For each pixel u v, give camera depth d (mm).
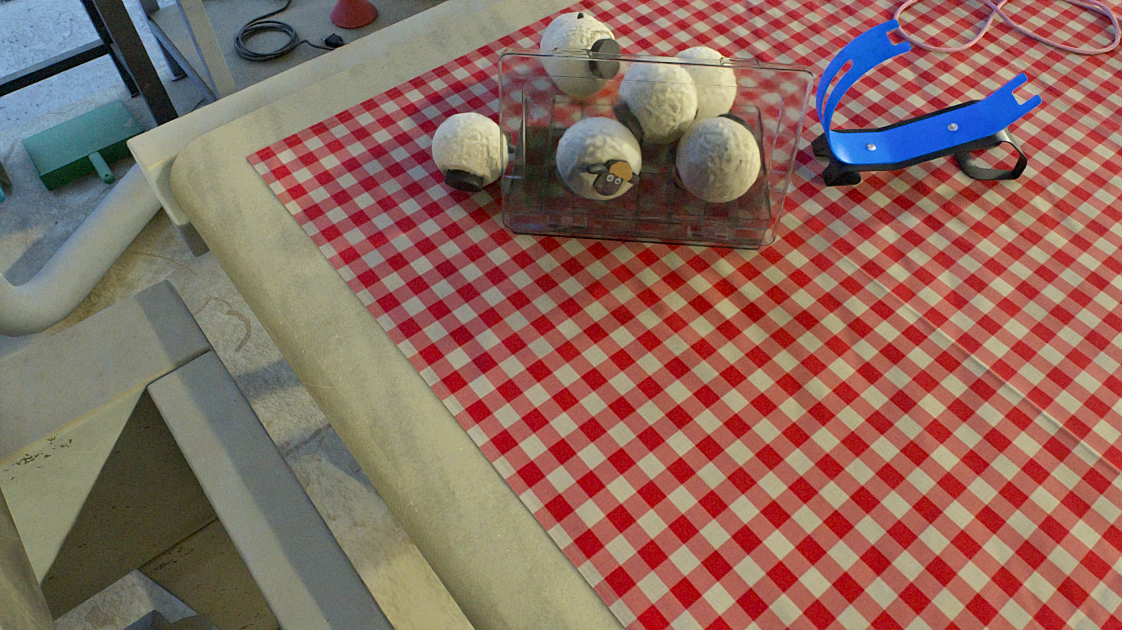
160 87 1804
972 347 541
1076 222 610
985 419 509
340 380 535
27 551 673
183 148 682
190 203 651
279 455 601
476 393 518
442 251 589
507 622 447
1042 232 604
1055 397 518
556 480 483
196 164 651
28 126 2003
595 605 441
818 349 540
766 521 468
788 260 586
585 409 512
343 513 1404
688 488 480
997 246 595
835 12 772
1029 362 534
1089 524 467
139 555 780
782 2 781
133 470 693
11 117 2023
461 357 535
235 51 1865
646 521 468
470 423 505
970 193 628
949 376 528
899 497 477
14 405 623
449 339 543
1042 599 441
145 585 1326
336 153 651
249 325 1641
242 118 678
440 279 574
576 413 510
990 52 737
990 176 637
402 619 1297
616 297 565
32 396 628
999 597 442
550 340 543
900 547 459
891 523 467
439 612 1304
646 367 531
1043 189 631
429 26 787
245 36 1889
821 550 458
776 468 488
